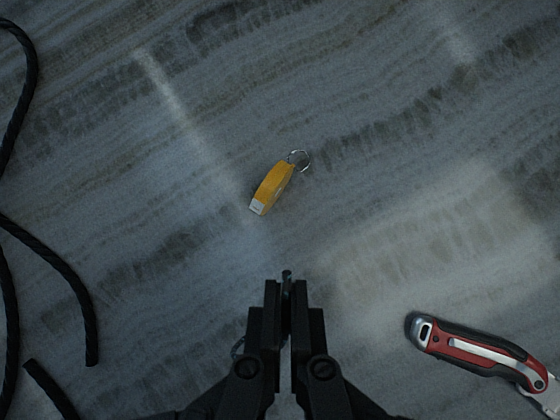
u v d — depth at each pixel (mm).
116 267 339
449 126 325
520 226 315
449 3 334
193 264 334
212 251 333
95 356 328
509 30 328
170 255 336
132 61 353
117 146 348
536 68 323
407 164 326
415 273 318
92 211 345
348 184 328
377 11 338
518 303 310
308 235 328
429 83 330
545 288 310
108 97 352
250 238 332
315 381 123
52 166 351
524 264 312
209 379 325
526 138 320
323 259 325
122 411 329
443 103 327
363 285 321
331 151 332
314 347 141
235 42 346
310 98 337
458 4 333
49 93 357
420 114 328
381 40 336
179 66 349
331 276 324
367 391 314
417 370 313
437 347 295
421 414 310
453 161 323
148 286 335
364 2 340
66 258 343
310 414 133
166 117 346
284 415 318
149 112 348
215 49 347
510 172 319
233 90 343
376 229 324
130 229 341
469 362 291
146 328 333
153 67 351
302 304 150
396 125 329
